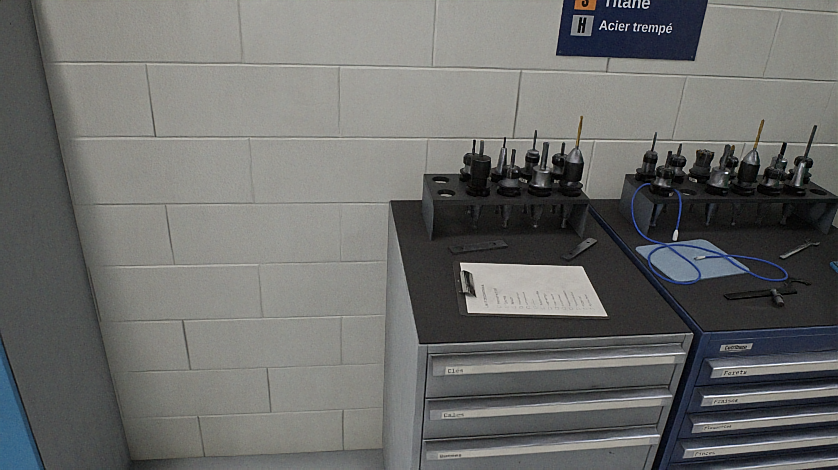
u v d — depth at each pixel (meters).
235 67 1.586
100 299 1.839
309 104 1.654
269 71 1.602
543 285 1.386
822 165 1.945
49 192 1.543
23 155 1.410
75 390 1.678
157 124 1.626
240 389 2.056
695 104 1.794
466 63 1.658
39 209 1.488
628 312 1.309
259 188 1.744
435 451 1.271
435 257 1.488
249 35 1.556
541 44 1.659
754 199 1.630
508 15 1.613
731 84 1.780
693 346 1.292
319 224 1.819
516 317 1.271
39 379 1.470
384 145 1.733
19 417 1.382
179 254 1.806
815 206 1.758
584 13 1.631
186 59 1.561
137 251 1.785
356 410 2.161
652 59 1.716
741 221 1.771
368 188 1.786
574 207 1.663
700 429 1.345
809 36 1.741
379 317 1.994
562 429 1.330
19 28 1.388
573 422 1.325
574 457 1.376
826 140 1.906
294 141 1.695
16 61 1.376
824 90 1.826
